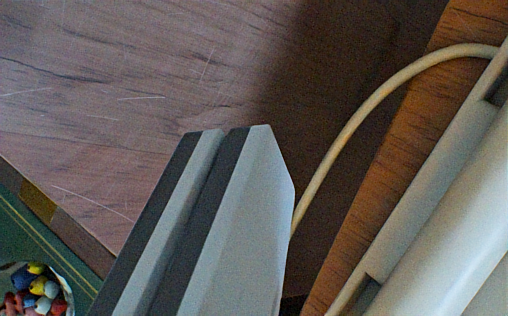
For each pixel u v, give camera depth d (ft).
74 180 0.742
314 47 1.008
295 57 0.979
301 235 1.290
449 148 0.761
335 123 1.181
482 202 0.625
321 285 0.979
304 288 1.430
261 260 0.309
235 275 0.274
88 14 0.652
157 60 0.756
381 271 0.801
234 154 0.319
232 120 0.928
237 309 0.273
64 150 0.709
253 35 0.875
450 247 0.641
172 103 0.811
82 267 1.290
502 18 0.843
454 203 0.648
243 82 0.906
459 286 0.644
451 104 0.876
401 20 1.197
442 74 0.889
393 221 0.798
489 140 0.635
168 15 0.737
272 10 0.882
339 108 1.166
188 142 0.343
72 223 1.332
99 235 0.819
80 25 0.650
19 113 0.642
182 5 0.747
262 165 0.322
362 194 0.950
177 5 0.741
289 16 0.919
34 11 0.603
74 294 1.298
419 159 0.898
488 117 0.735
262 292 0.307
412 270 0.668
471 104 0.750
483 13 0.861
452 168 0.756
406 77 0.908
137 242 0.282
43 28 0.619
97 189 0.778
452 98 0.876
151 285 0.261
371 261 0.812
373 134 1.336
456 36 0.882
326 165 1.004
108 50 0.693
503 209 0.618
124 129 0.766
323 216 1.331
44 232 1.389
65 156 0.714
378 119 1.321
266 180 0.326
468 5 0.875
